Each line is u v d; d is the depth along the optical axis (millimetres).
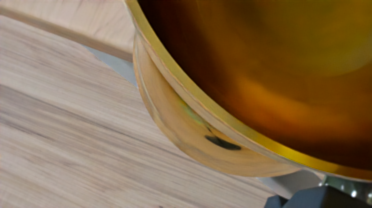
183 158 1327
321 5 132
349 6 132
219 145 164
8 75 1443
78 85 1403
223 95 123
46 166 1387
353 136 123
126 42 504
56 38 1433
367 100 128
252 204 1282
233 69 127
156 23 120
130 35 504
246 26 130
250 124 121
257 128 121
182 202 1312
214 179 1306
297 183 1013
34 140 1403
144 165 1342
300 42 131
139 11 91
